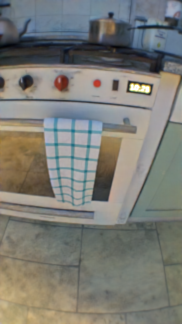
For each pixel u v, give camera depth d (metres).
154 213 0.879
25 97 0.418
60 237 0.882
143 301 0.636
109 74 0.380
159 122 0.520
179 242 0.891
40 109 0.440
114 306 0.618
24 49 0.425
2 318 0.497
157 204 0.832
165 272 0.753
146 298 0.648
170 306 0.607
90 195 0.589
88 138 0.421
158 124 0.525
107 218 0.832
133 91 0.406
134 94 0.412
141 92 0.407
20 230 0.880
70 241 0.870
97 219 0.840
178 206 0.851
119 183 0.637
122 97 0.419
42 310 0.572
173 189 0.749
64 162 0.481
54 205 0.751
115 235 0.920
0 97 0.414
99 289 0.681
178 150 0.594
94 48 0.440
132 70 0.371
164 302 0.626
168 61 0.364
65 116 0.455
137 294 0.665
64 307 0.598
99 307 0.612
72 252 0.822
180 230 0.955
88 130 0.409
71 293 0.655
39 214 0.762
